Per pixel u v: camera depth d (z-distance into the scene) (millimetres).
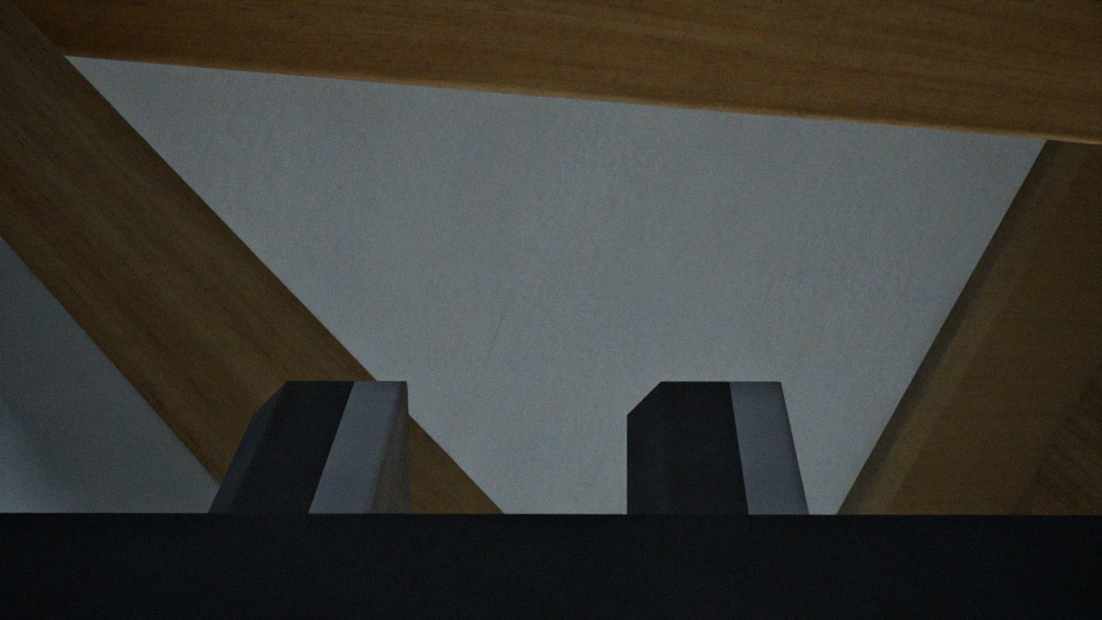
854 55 730
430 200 829
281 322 445
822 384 1006
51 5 566
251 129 770
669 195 893
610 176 871
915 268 999
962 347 1029
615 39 672
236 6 595
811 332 983
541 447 929
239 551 114
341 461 163
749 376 976
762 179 917
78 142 468
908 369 1034
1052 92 793
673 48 686
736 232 925
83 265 433
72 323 325
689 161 890
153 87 740
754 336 964
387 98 794
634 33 675
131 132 479
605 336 915
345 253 820
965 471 1074
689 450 165
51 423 305
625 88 684
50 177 453
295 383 180
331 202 804
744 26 697
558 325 898
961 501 1085
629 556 114
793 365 988
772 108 722
